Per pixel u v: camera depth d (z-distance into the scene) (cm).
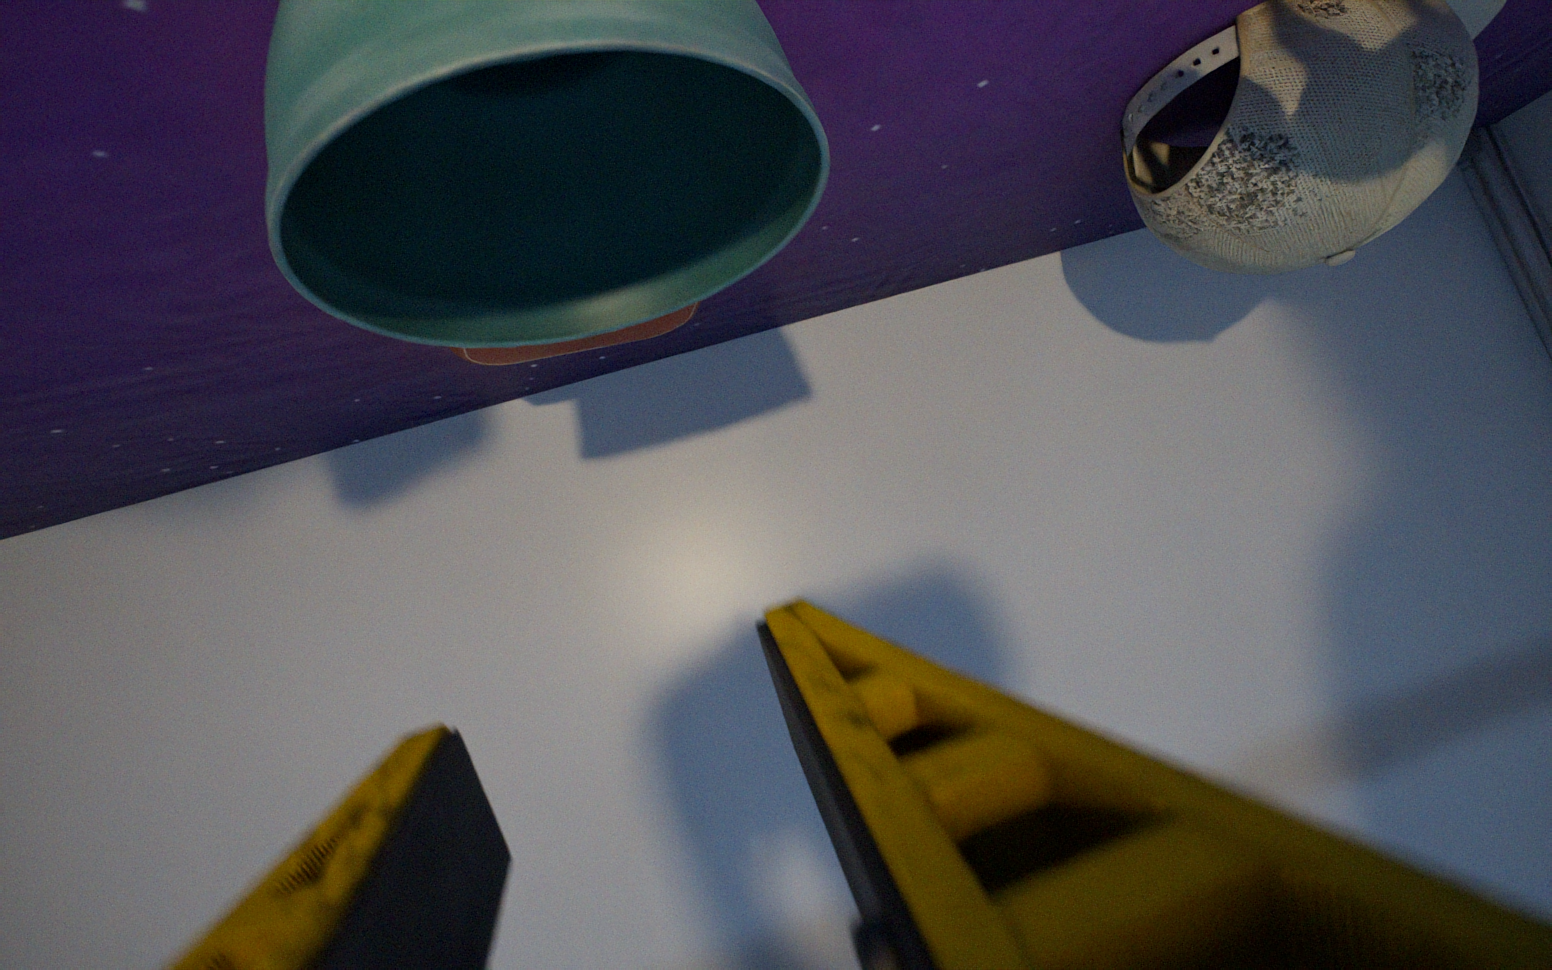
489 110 28.0
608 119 29.2
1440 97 39.5
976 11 34.5
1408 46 39.0
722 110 27.2
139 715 61.5
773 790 64.6
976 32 36.1
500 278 28.7
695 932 62.1
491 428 67.8
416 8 15.2
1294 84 39.8
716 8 17.6
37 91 24.1
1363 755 69.3
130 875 59.5
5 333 35.8
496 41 14.7
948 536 69.6
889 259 63.0
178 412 49.6
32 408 43.4
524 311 29.0
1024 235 67.6
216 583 63.7
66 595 62.6
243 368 46.4
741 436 69.6
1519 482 75.4
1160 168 54.5
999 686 67.6
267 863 60.4
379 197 25.2
